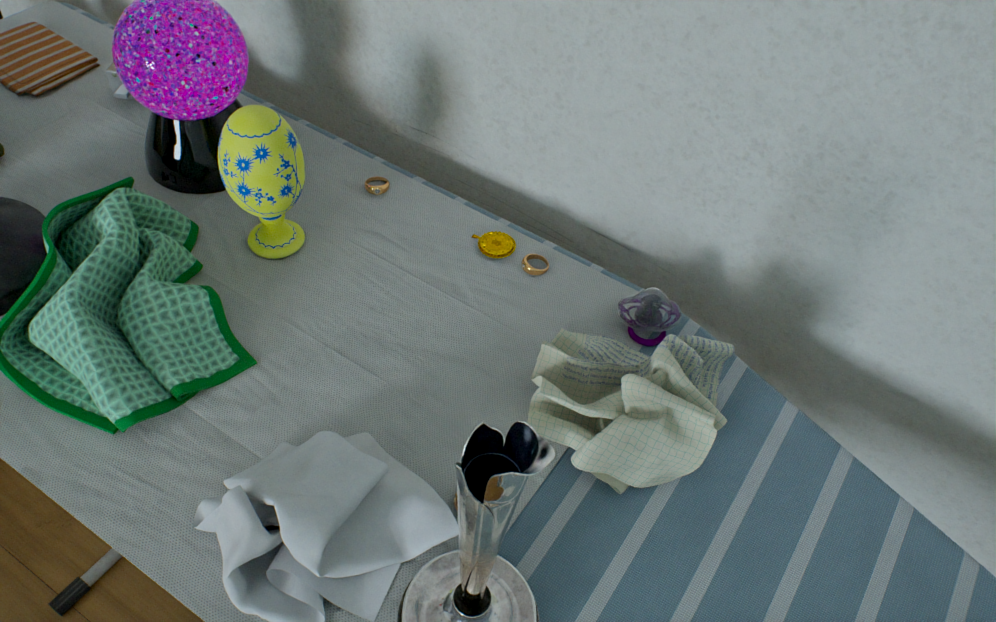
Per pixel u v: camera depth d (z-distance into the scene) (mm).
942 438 635
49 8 854
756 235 616
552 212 723
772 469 542
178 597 455
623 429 499
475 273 641
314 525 438
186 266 607
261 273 624
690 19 539
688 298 695
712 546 502
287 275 624
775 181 578
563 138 663
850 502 530
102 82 773
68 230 588
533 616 453
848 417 676
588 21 583
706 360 563
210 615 450
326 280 624
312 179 702
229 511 445
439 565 468
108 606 1310
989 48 452
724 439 555
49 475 499
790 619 475
